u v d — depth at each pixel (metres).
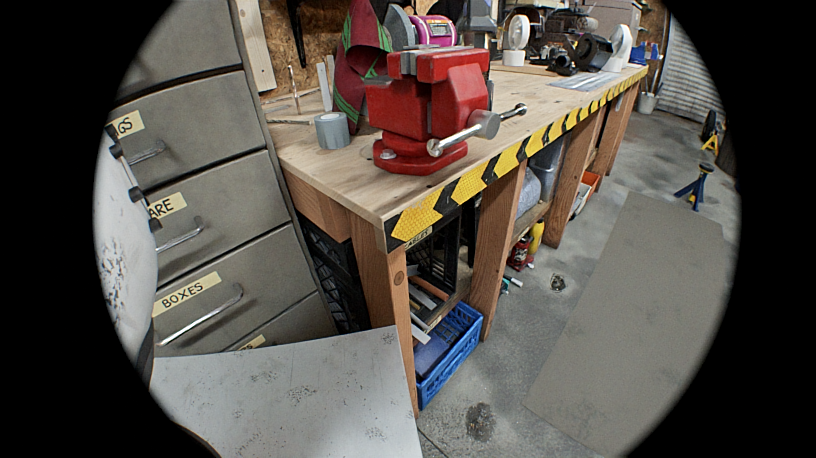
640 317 1.097
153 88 0.294
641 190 1.950
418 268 0.980
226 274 0.448
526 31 1.155
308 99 0.825
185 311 0.414
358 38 0.409
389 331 0.395
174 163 0.336
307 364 0.355
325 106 0.682
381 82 0.387
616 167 2.265
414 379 0.670
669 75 3.583
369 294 0.511
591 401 0.848
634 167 2.263
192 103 0.326
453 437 0.800
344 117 0.467
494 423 0.825
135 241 0.066
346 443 0.278
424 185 0.365
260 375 0.341
